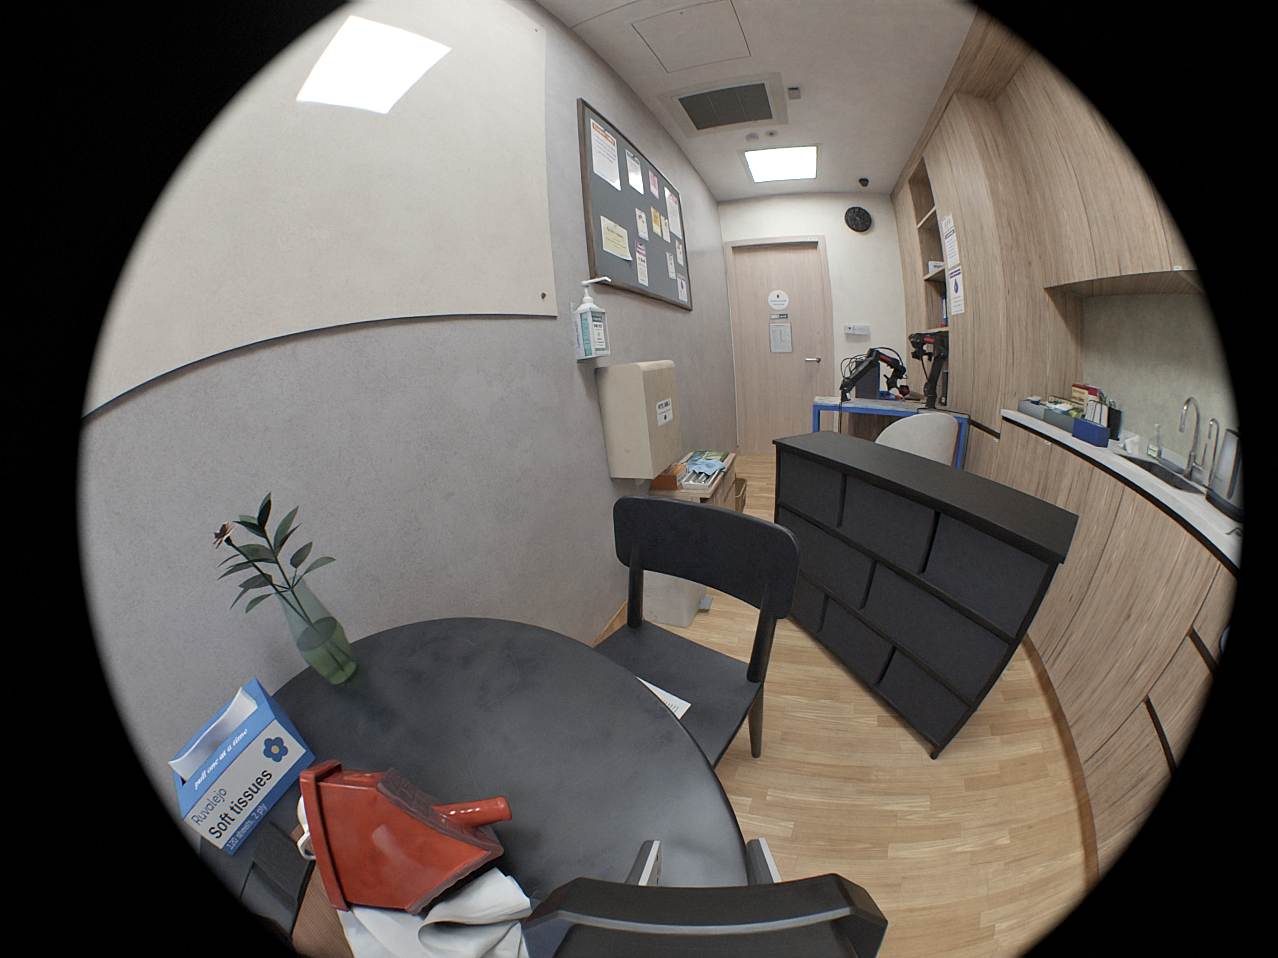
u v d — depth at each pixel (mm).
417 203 422
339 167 237
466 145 456
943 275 1620
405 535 555
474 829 153
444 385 612
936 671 665
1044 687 614
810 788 690
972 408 1439
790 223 2517
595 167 906
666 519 738
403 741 252
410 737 259
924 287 1876
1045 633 677
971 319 1283
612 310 1190
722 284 2829
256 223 154
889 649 840
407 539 560
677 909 55
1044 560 388
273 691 261
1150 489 250
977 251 1007
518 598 862
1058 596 648
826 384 3087
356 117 197
